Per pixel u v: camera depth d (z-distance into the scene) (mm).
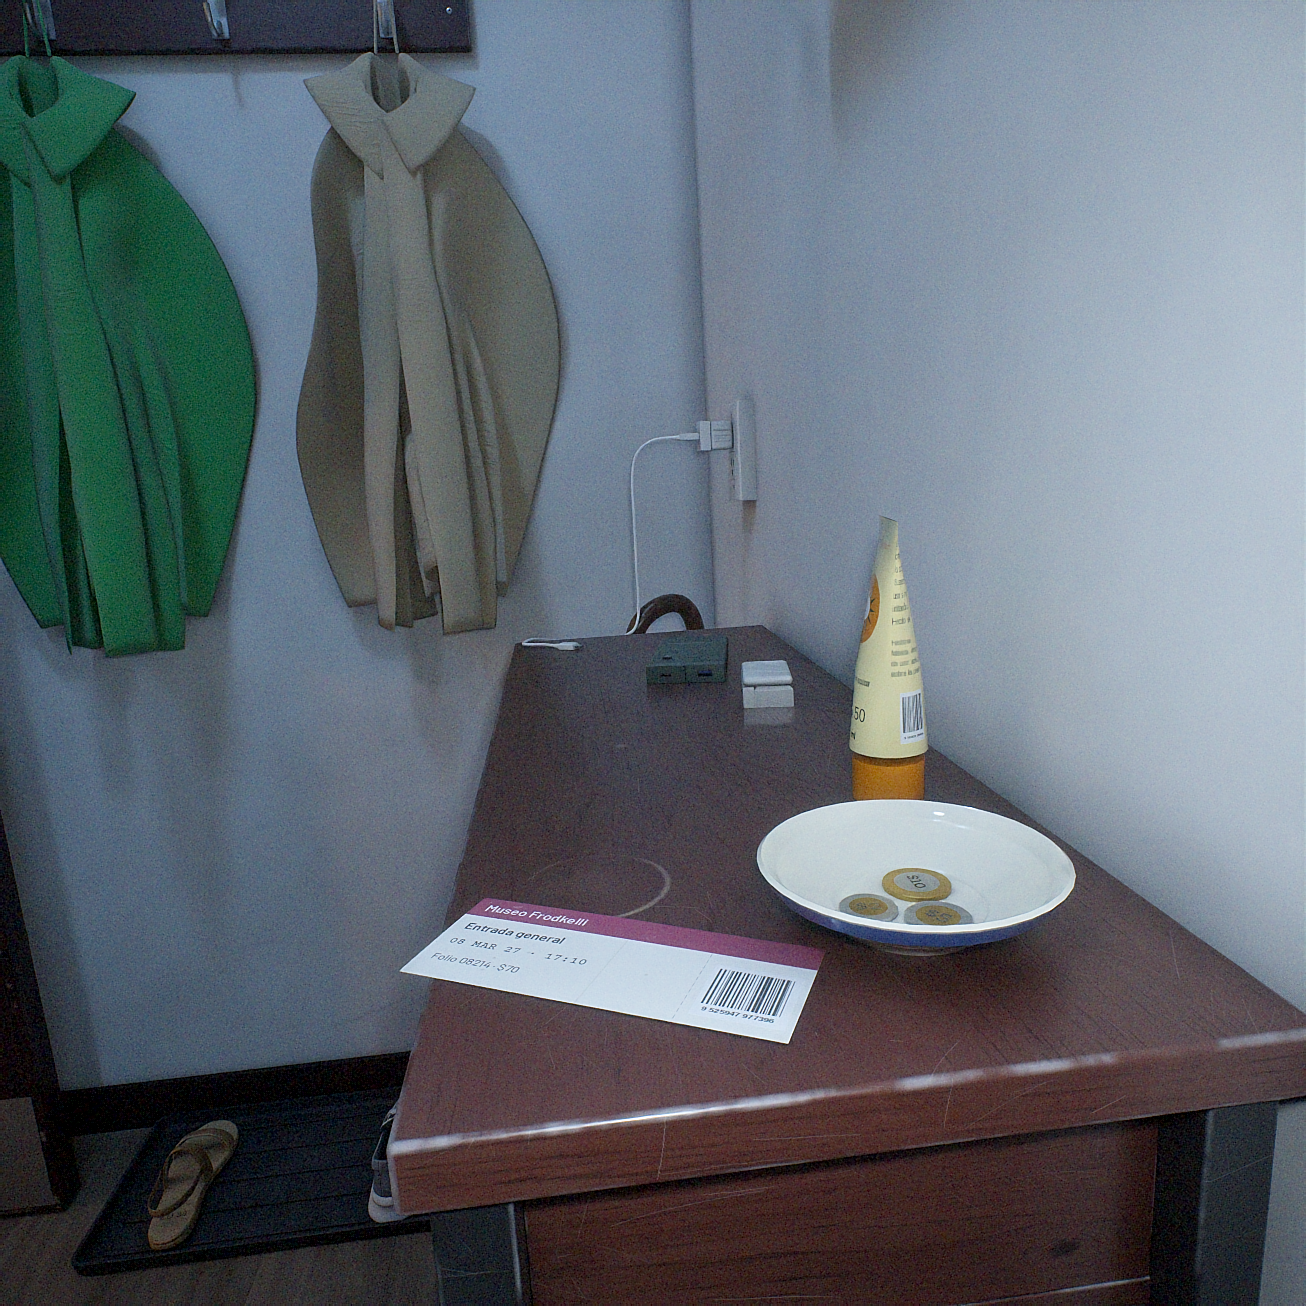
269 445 1328
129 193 1194
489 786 541
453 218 1232
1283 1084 279
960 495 530
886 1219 309
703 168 1256
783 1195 302
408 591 1304
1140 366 360
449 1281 269
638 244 1330
